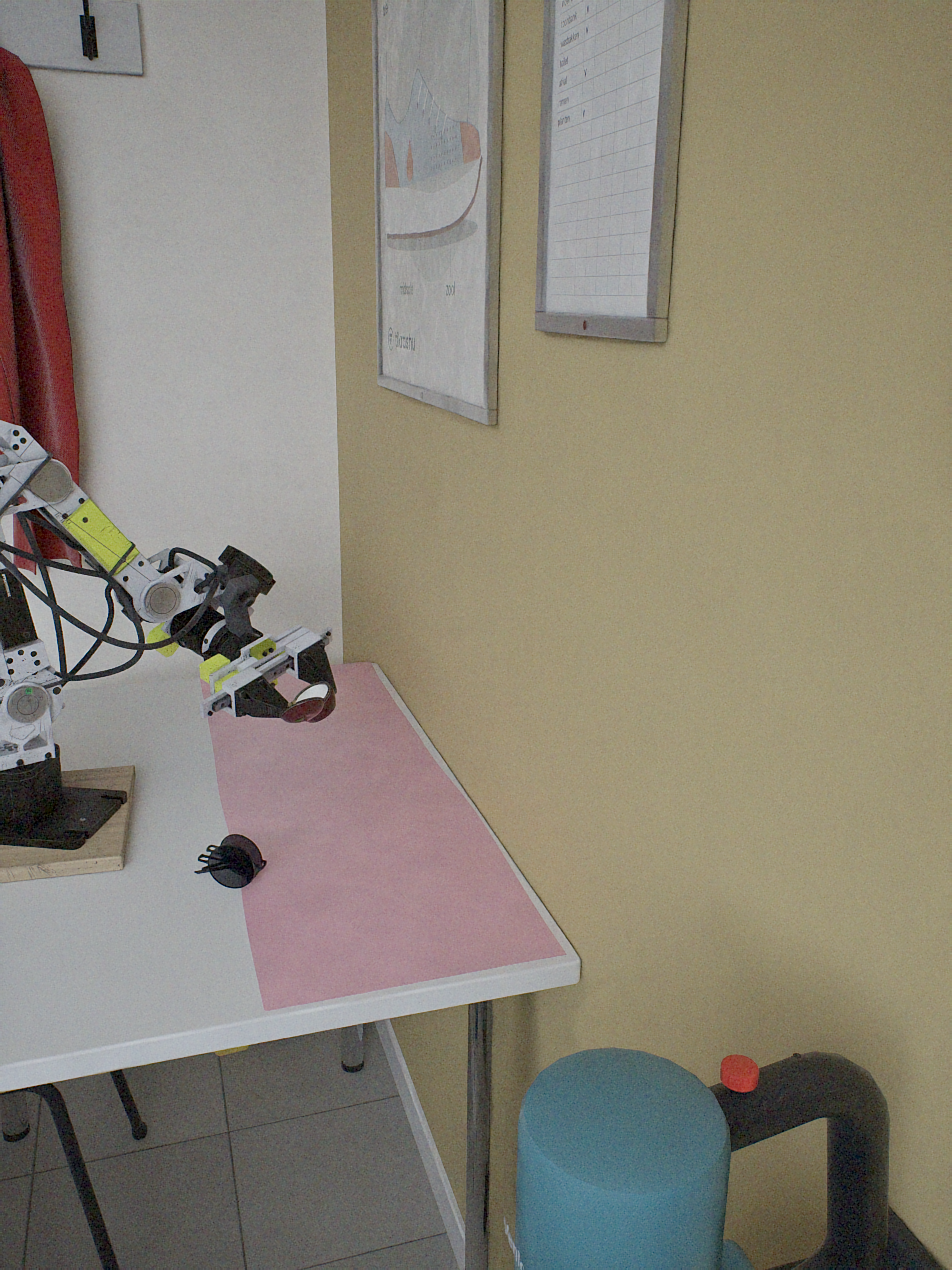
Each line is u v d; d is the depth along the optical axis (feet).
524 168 3.325
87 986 3.196
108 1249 4.486
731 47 2.191
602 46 2.686
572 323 2.955
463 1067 4.904
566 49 2.893
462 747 4.506
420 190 4.355
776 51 2.048
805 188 1.993
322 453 6.688
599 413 2.934
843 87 1.871
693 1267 1.513
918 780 1.821
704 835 2.552
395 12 4.506
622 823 3.000
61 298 5.738
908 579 1.805
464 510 4.214
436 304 4.264
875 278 1.828
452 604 4.483
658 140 2.419
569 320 2.973
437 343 4.293
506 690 3.889
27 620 3.816
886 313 1.808
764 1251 2.442
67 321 5.787
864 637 1.927
